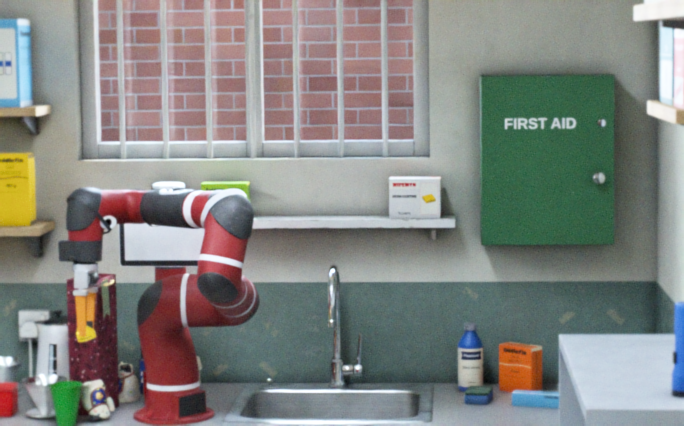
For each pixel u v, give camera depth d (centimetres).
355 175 481.6
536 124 461.6
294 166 482.6
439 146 479.2
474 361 470.8
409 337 485.1
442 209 480.9
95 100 491.7
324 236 483.9
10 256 490.7
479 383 472.1
